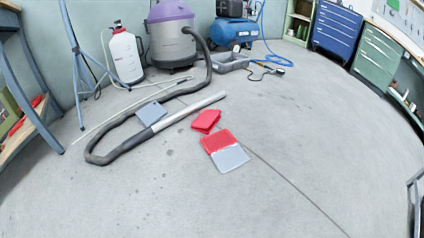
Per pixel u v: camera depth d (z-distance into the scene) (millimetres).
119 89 879
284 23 1731
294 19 1747
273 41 1724
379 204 337
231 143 547
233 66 907
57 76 627
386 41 496
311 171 473
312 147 538
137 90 841
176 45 774
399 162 433
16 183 457
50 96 624
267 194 437
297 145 547
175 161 523
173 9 607
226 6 814
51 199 426
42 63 494
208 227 390
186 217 409
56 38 470
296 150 532
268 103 714
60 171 508
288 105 708
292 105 709
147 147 566
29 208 386
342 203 383
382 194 358
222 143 549
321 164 487
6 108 319
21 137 354
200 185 467
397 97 748
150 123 632
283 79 898
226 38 998
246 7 955
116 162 529
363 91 988
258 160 513
